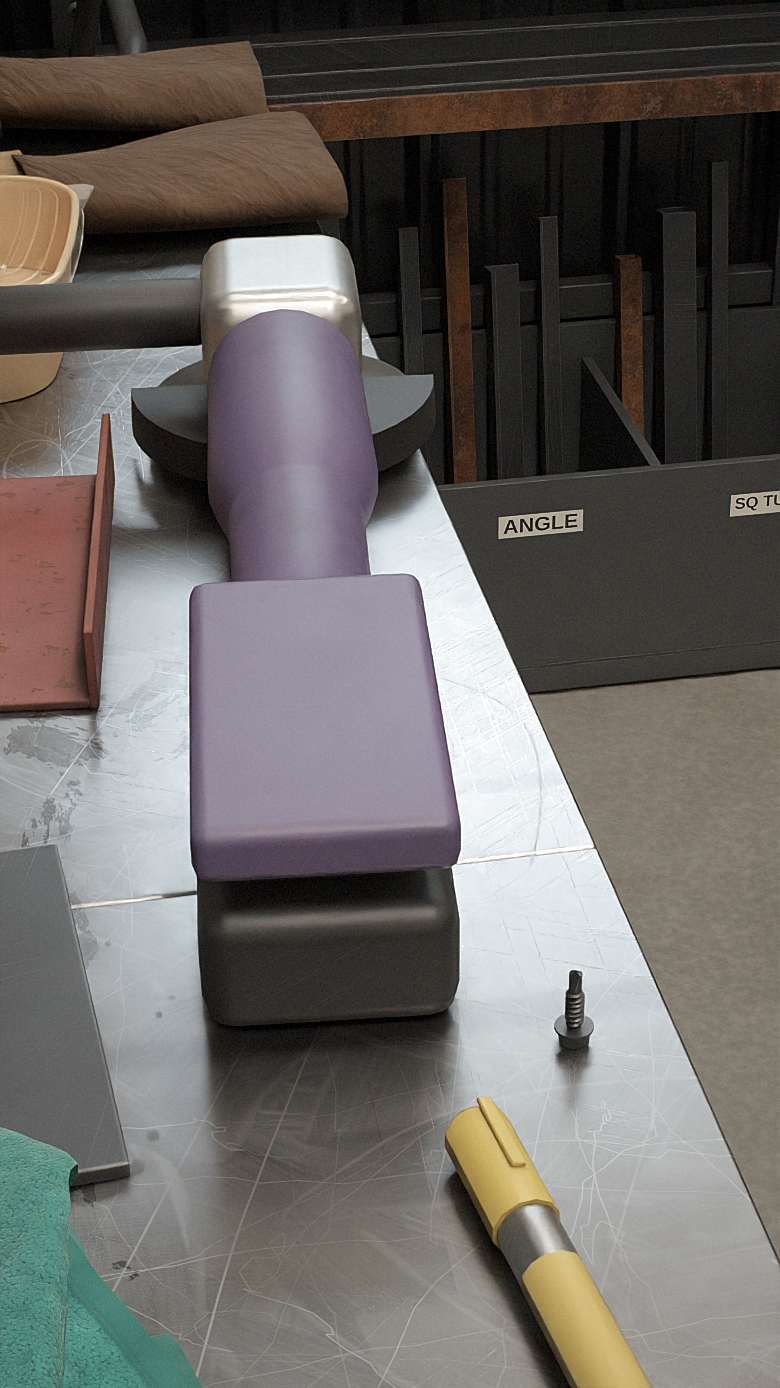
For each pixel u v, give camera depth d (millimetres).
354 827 614
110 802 751
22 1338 516
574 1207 589
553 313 2646
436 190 2618
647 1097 624
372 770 634
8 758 775
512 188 2639
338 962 635
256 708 660
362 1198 593
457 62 2361
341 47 2401
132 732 787
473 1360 545
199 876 619
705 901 2213
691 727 2480
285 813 618
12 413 1014
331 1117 619
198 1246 579
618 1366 522
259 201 1178
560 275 2703
